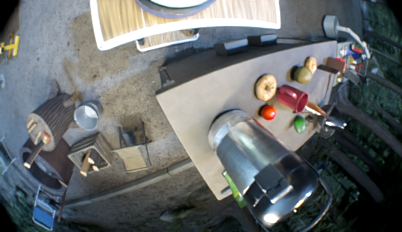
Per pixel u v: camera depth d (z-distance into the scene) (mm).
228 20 232
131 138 1332
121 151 940
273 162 207
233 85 348
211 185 591
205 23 223
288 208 146
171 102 310
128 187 1573
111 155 1205
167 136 1495
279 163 200
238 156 262
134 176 1634
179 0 132
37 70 501
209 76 310
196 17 209
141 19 177
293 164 190
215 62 535
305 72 358
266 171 189
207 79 313
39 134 455
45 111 502
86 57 764
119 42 185
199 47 1117
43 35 383
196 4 155
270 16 249
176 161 1758
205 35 1075
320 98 623
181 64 735
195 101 332
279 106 473
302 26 1337
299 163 190
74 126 904
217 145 333
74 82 806
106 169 1400
